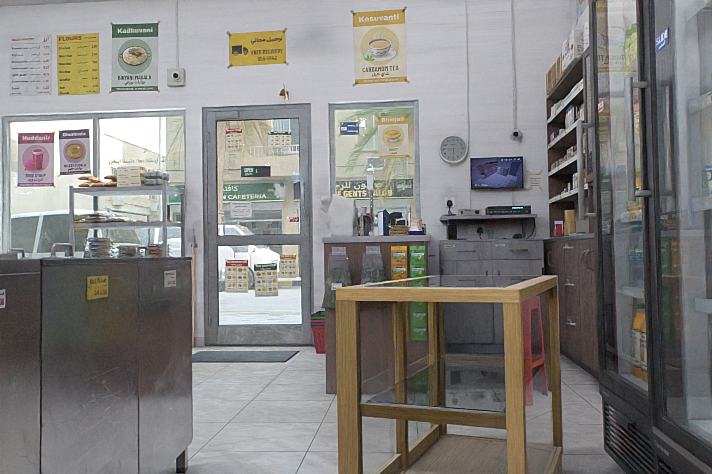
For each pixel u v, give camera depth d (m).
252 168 5.793
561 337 4.707
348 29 5.695
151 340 2.017
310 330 5.677
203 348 5.609
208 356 5.116
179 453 2.277
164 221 5.350
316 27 5.725
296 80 5.729
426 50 5.618
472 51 5.577
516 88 5.528
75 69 5.940
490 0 5.575
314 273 5.658
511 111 5.527
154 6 5.886
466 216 5.271
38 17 5.998
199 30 5.835
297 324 5.701
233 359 4.944
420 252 3.629
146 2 5.895
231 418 3.170
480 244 5.075
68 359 1.477
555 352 2.366
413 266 3.632
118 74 5.900
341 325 1.750
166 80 5.853
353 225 3.810
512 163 5.450
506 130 5.526
